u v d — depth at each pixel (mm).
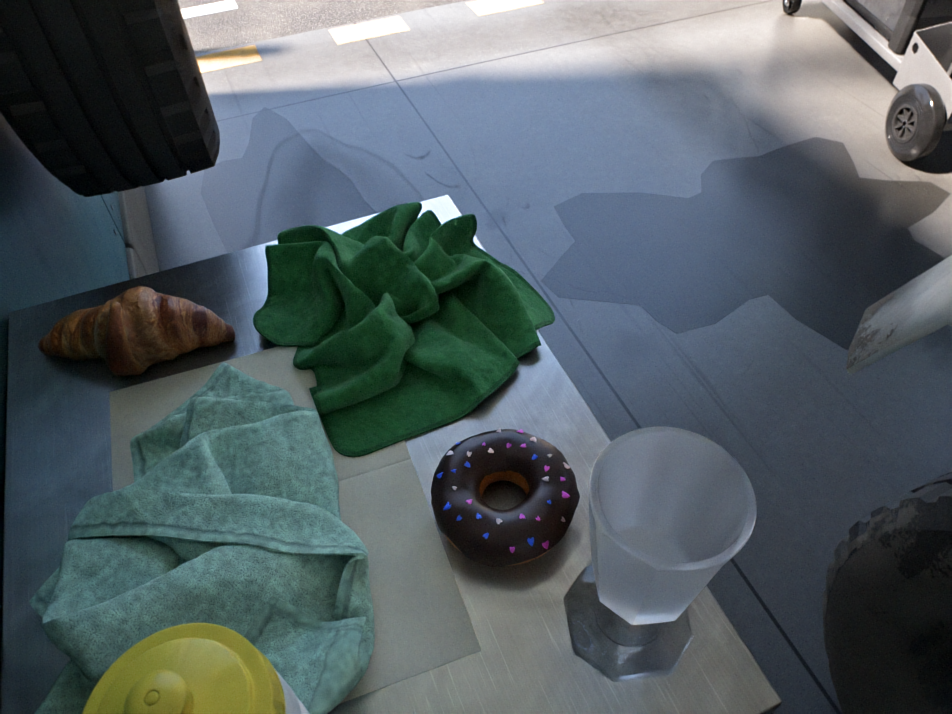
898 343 610
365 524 490
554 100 2062
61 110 673
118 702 245
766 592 1091
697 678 419
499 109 2035
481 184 1799
